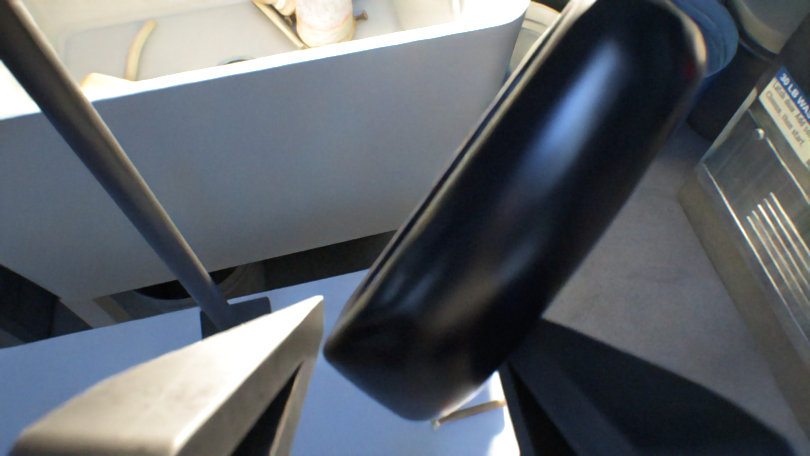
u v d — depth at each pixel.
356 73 0.498
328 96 0.515
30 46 0.217
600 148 0.105
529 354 0.111
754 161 1.136
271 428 0.115
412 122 0.582
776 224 1.112
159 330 0.529
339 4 0.871
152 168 0.541
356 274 0.556
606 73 0.106
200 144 0.528
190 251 0.378
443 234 0.108
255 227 0.688
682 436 0.073
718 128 1.480
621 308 1.314
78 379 0.508
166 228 0.341
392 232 1.397
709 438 0.072
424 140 0.617
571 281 1.343
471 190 0.108
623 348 1.271
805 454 1.172
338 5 0.870
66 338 0.525
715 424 0.076
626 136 0.106
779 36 1.198
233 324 0.478
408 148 0.622
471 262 0.106
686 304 1.319
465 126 0.613
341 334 0.120
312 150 0.581
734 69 1.337
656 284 1.341
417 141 0.615
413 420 0.126
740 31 1.276
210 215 0.639
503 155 0.107
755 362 1.259
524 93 0.110
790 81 1.016
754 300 1.249
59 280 0.679
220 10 0.966
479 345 0.109
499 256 0.105
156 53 0.921
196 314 0.536
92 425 0.074
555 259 0.107
